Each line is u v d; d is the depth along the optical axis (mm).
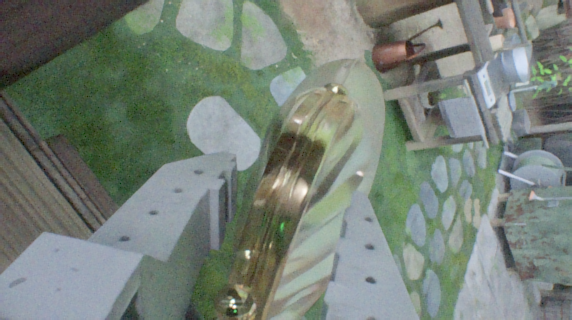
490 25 1927
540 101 4268
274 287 103
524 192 3361
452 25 3138
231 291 91
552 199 3106
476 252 3036
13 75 102
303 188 96
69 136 1083
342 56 2032
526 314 3785
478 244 3081
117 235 86
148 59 1271
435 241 2561
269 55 1656
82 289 62
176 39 1351
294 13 1800
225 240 1413
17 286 61
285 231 98
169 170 111
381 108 137
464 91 3182
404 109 2269
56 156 237
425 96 2247
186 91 1359
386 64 2137
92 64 1145
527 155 3575
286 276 118
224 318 90
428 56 2441
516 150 3910
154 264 74
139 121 1230
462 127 2090
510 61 2084
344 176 115
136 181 1201
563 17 3918
